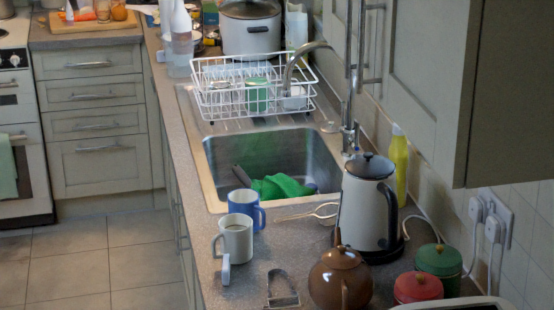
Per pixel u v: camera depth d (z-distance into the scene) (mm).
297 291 1853
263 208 2180
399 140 2112
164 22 3427
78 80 3568
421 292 1647
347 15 1414
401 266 1939
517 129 1130
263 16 3095
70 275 3509
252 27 3088
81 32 3523
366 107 2558
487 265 1811
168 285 3434
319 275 1738
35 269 3554
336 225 1985
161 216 3933
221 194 2602
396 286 1671
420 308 1485
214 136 2587
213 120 2651
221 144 2602
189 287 3032
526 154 1151
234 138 2604
